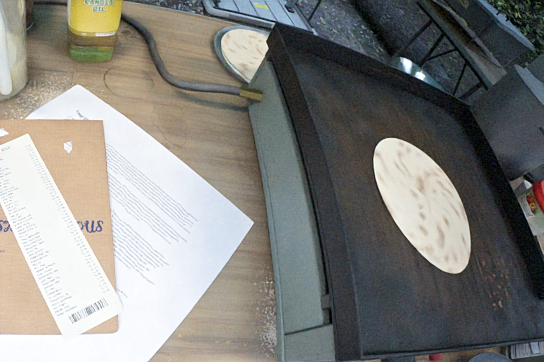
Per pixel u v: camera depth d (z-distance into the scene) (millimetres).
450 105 382
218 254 375
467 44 933
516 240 272
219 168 436
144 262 366
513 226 281
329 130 323
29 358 310
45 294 339
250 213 406
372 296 232
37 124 445
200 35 588
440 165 321
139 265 364
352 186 288
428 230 265
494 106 455
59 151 425
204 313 342
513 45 777
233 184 425
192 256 372
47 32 557
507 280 241
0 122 444
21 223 375
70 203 391
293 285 301
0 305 330
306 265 286
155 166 429
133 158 432
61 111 464
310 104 341
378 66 376
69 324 326
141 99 487
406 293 233
